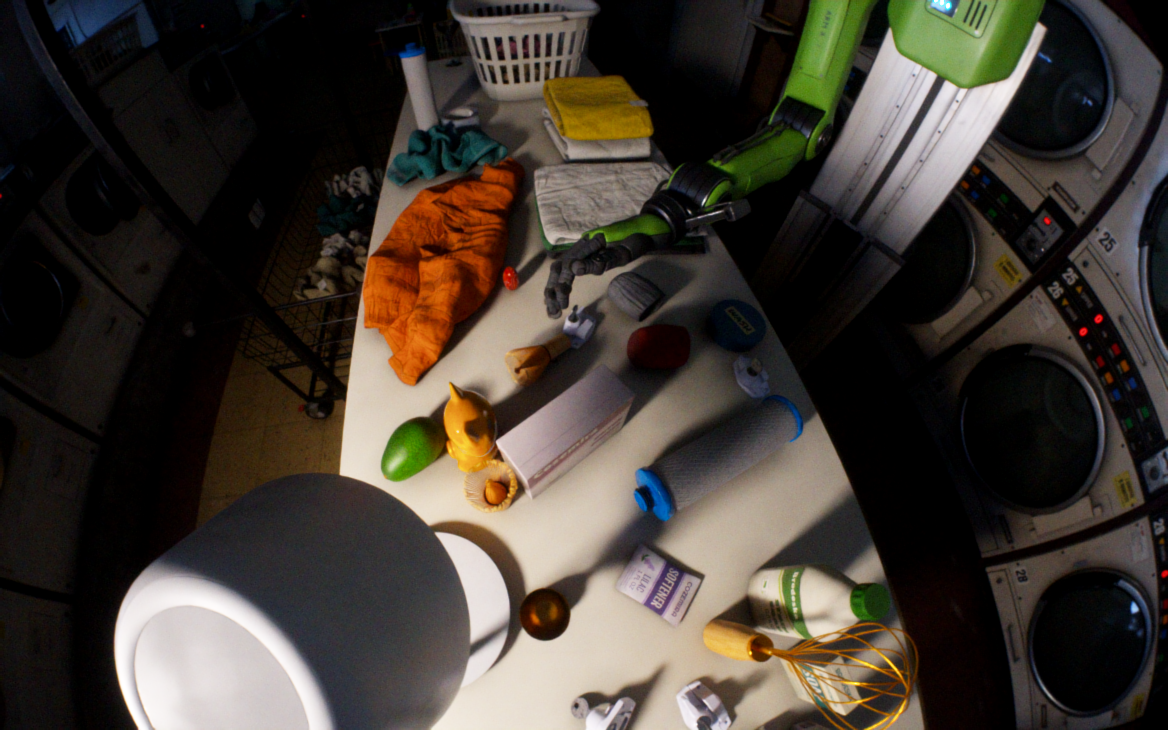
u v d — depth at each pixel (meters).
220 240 1.931
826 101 0.441
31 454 0.763
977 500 1.083
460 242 0.678
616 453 0.518
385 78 3.545
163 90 1.408
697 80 2.608
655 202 0.424
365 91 3.363
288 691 0.105
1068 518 0.664
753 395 0.555
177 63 1.465
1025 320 0.851
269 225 2.186
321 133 2.874
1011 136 0.712
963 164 0.414
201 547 0.122
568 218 0.702
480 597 0.411
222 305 1.828
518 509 0.481
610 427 0.478
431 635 0.170
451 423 0.411
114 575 0.956
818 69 0.410
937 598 1.047
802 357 0.935
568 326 0.606
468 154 0.838
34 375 0.816
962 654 0.915
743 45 1.982
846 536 0.447
